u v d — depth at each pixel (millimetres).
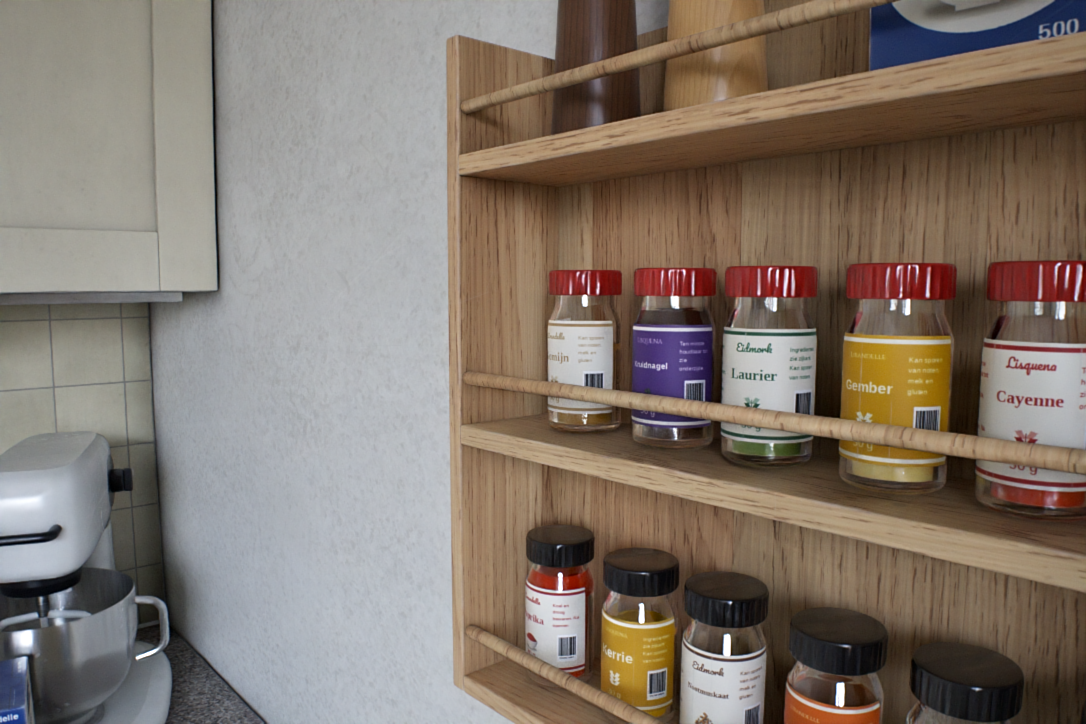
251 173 895
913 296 297
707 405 341
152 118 916
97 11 866
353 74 709
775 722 415
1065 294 258
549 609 464
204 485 1087
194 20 931
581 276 430
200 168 951
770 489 319
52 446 963
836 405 379
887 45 290
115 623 863
